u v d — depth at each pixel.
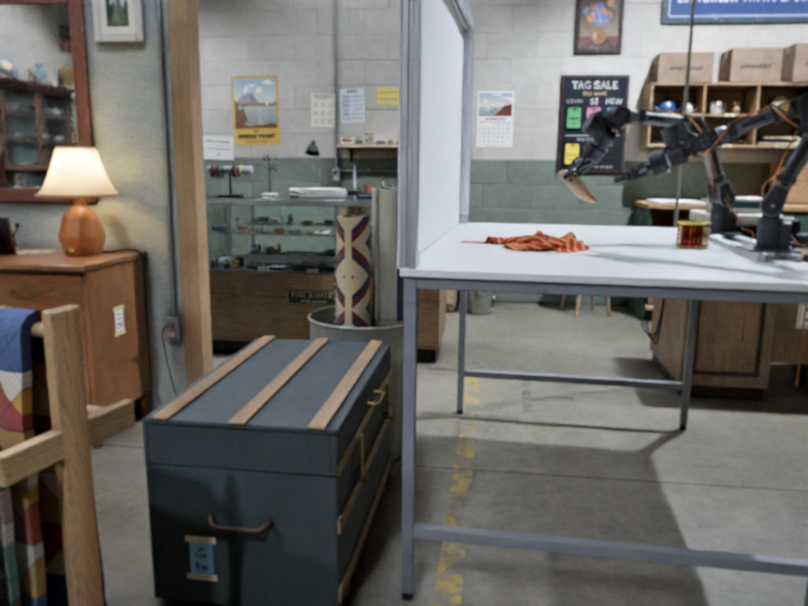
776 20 5.357
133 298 3.042
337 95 5.931
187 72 2.943
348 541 1.866
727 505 2.420
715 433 3.086
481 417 3.258
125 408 1.246
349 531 1.875
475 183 5.916
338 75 5.898
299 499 1.723
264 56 5.951
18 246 3.204
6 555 1.121
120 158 3.058
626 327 5.154
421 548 2.128
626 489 2.536
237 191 6.206
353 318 2.652
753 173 5.606
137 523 2.256
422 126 1.948
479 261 1.844
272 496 1.731
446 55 2.410
